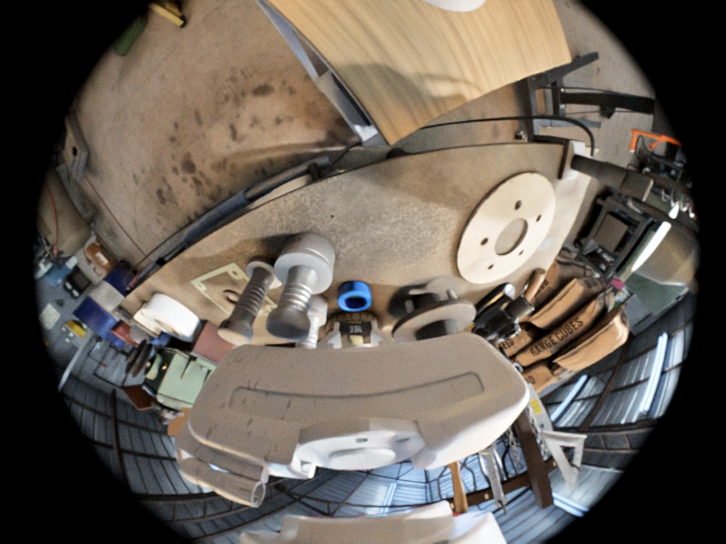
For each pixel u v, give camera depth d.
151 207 0.686
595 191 0.829
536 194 0.140
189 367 0.205
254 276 0.167
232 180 0.746
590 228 1.190
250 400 0.056
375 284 0.228
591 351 0.306
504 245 0.200
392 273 0.216
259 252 0.176
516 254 0.207
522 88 0.406
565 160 0.106
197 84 0.350
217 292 0.220
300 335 0.105
